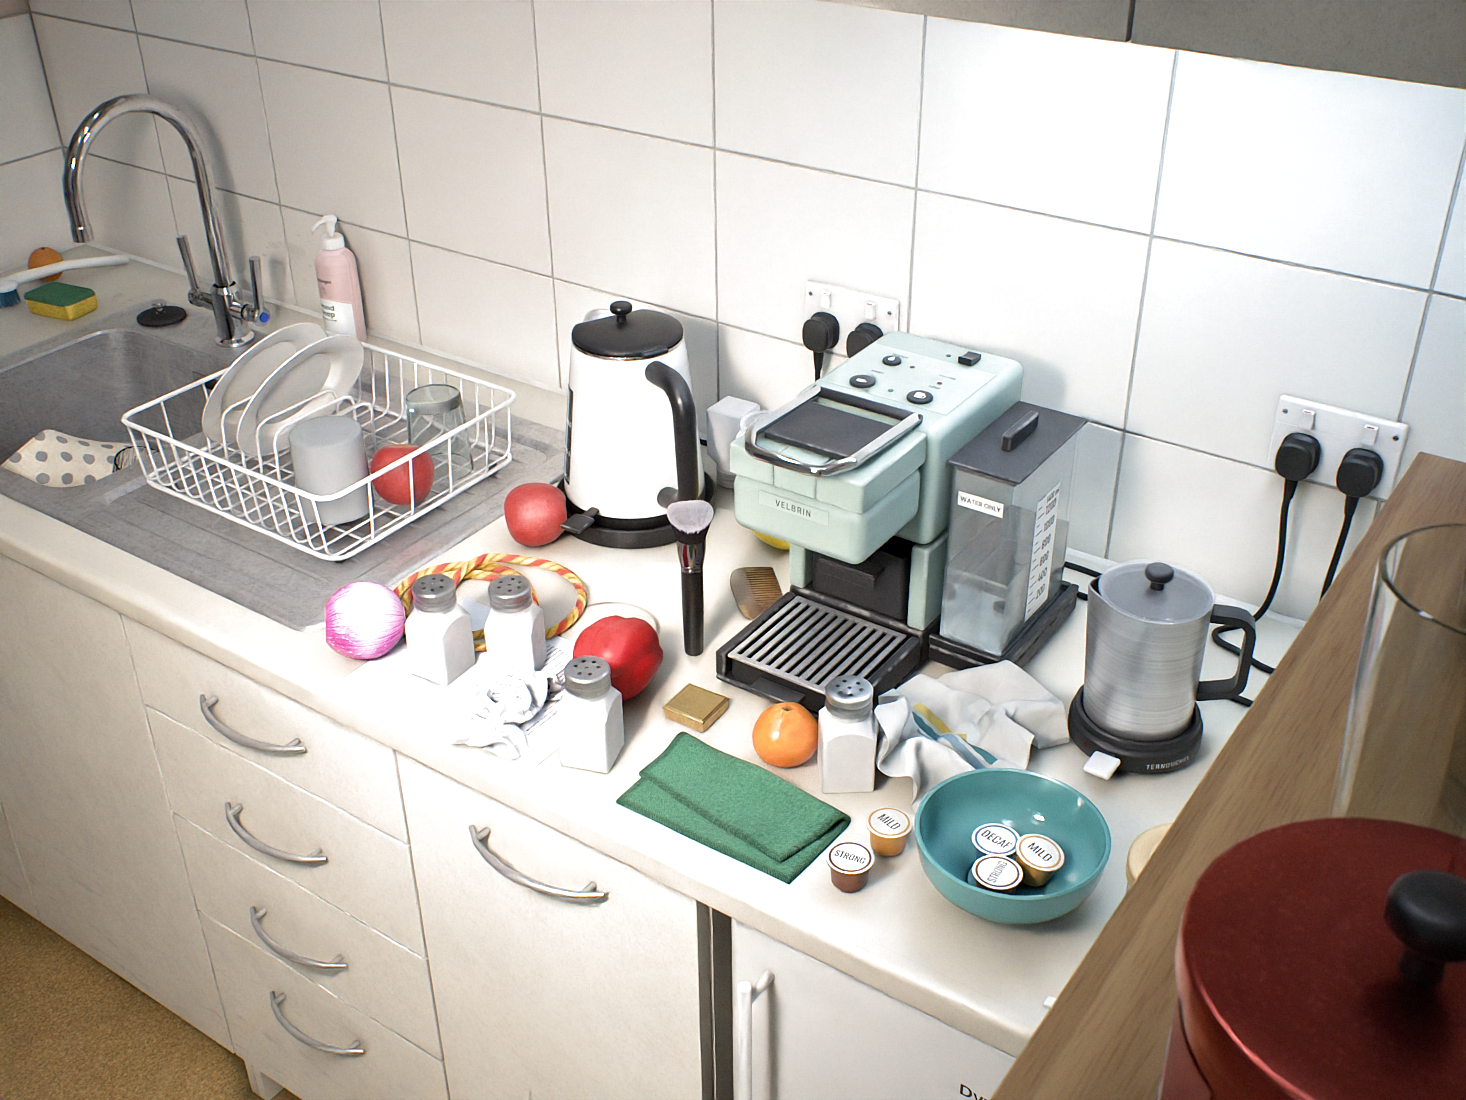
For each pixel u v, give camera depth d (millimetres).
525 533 1629
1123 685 1300
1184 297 1446
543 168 1843
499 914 1500
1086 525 1620
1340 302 1364
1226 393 1464
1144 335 1487
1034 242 1511
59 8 2253
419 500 1705
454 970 1602
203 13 2074
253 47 2048
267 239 2210
